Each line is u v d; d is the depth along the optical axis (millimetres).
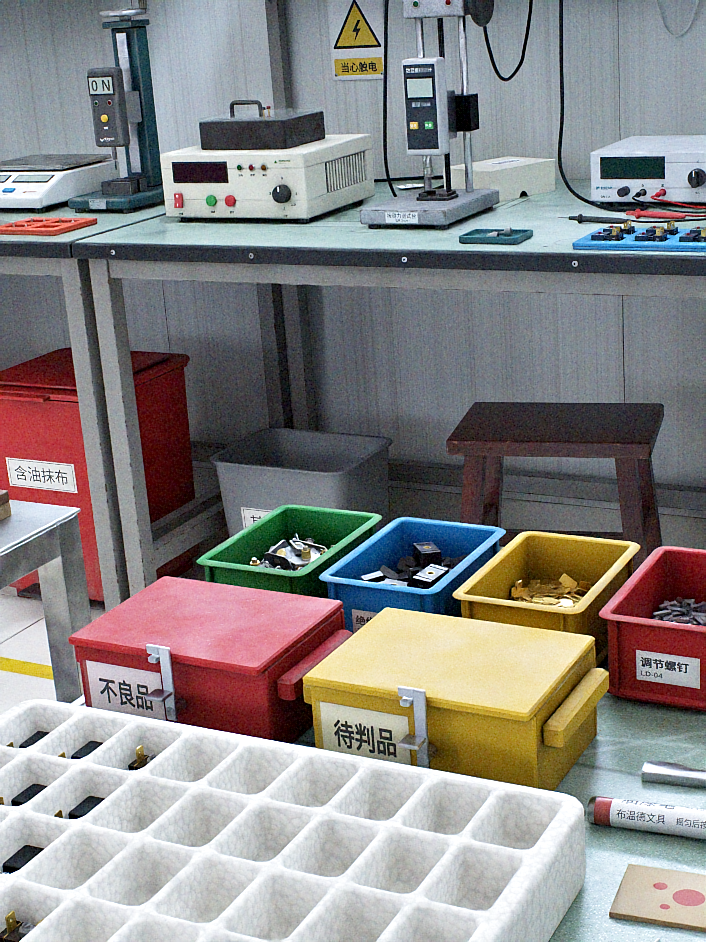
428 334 3291
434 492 3405
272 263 2535
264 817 806
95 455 2879
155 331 3625
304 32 3209
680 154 2567
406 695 859
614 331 3093
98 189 3224
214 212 2790
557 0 2941
